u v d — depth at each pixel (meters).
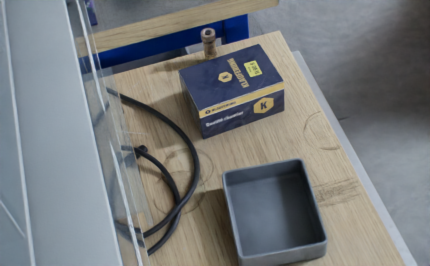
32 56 0.356
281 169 0.758
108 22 0.895
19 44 0.364
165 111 0.859
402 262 0.689
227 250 0.719
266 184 0.765
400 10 2.165
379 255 0.697
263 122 0.831
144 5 0.911
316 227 0.720
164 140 0.828
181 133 0.822
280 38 0.928
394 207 1.686
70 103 0.331
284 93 0.813
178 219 0.743
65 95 0.335
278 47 0.916
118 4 0.918
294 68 0.887
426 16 2.134
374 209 0.734
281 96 0.814
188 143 0.811
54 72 0.347
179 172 0.793
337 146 0.796
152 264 0.716
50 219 0.287
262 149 0.804
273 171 0.759
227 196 0.723
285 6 2.232
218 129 0.817
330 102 1.936
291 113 0.836
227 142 0.816
